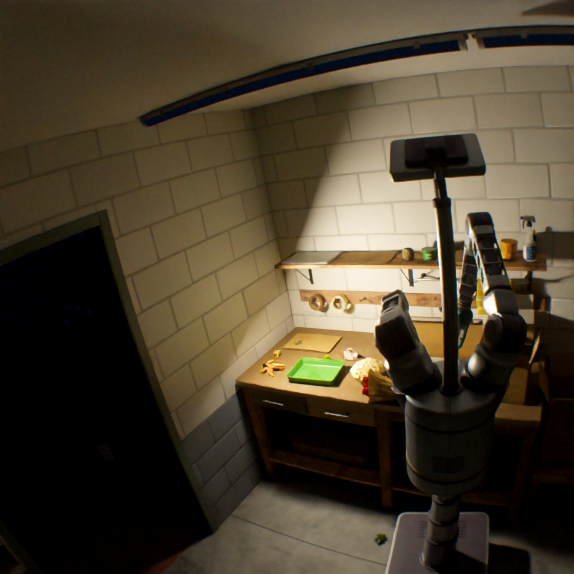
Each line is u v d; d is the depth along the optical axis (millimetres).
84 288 4863
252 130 2830
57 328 4470
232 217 2702
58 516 2807
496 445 2097
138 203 2075
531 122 1907
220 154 2576
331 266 2663
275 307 3134
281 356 2930
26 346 4905
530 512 2110
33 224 1588
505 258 2142
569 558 1665
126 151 1983
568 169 1887
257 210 2915
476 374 1348
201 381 2508
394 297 1832
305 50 1202
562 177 1925
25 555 1434
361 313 2990
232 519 2689
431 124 2231
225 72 1330
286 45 1093
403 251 2467
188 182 2364
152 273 2179
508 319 1267
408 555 1856
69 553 2424
